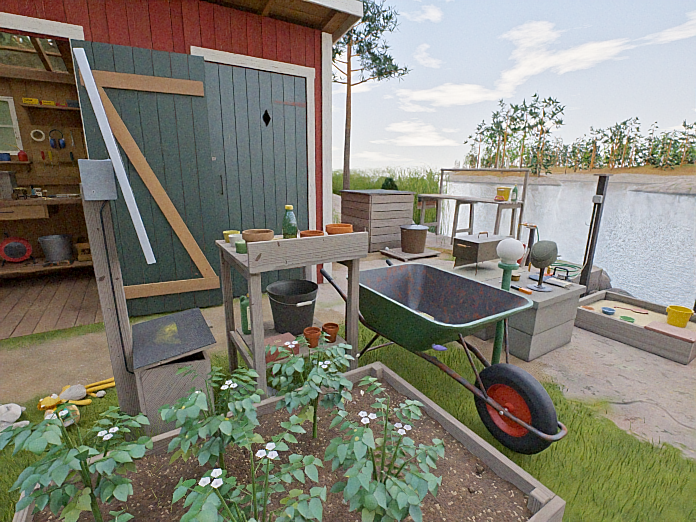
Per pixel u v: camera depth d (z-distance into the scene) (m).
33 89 3.465
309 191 3.385
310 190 3.388
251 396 0.964
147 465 1.121
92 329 2.574
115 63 2.349
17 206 3.146
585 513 1.224
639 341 2.402
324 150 3.375
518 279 2.474
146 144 2.535
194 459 1.145
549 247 2.180
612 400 1.852
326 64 3.196
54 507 0.803
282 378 1.159
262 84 2.953
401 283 2.277
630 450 1.511
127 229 2.608
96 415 1.640
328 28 3.232
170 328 1.570
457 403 1.815
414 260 4.782
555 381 2.020
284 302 1.808
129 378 1.439
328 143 3.382
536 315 2.133
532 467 1.419
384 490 0.801
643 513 1.224
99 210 1.260
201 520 0.550
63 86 3.582
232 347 1.995
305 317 1.877
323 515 0.968
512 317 2.271
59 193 3.756
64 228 3.846
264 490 0.788
